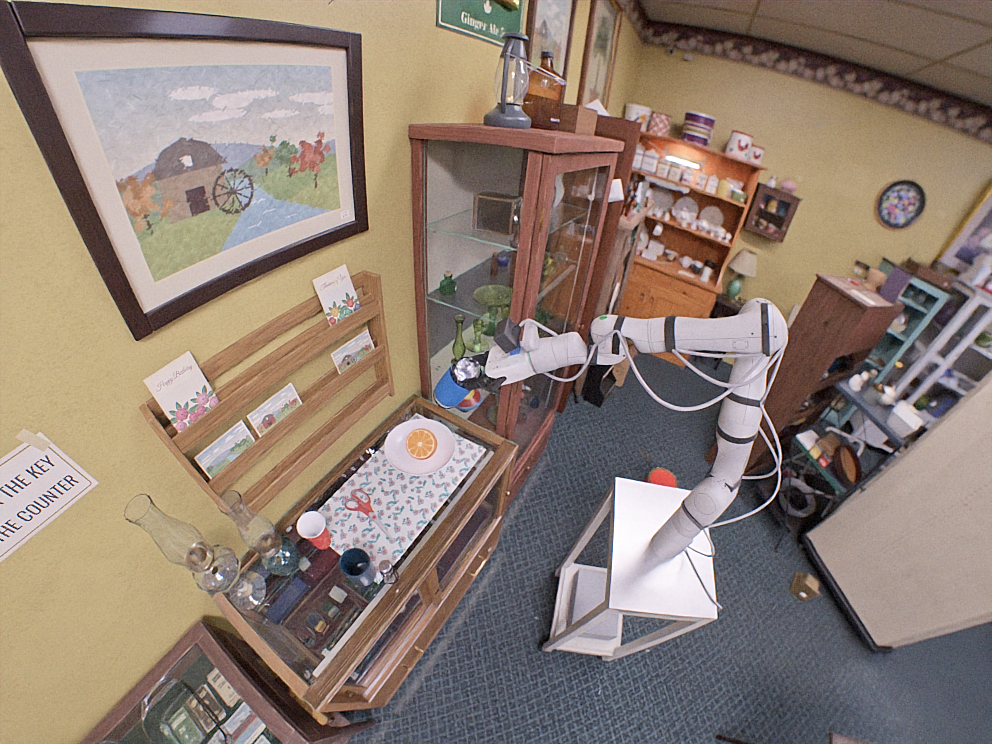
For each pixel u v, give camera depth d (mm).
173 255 449
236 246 551
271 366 690
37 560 347
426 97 780
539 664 1408
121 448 465
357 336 953
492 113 766
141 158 339
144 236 393
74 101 239
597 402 2736
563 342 748
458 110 906
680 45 2000
